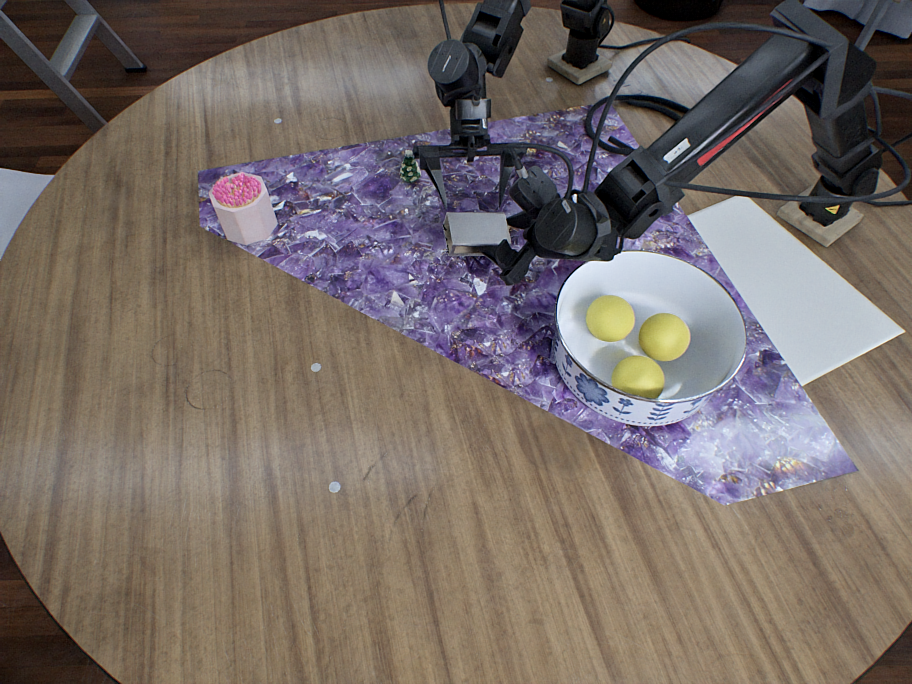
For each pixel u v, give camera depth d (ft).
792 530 2.381
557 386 2.760
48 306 3.051
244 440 2.621
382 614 2.218
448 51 2.827
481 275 3.137
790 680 2.088
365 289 3.096
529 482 2.502
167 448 2.602
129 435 2.638
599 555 2.332
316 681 2.097
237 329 2.960
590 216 2.405
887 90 2.436
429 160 2.980
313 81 4.155
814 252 3.219
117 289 3.111
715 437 2.608
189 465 2.557
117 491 2.494
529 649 2.149
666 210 2.462
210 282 3.133
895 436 2.608
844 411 2.678
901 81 8.122
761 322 2.958
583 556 2.331
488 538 2.373
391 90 4.088
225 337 2.933
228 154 3.718
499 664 2.123
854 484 2.487
